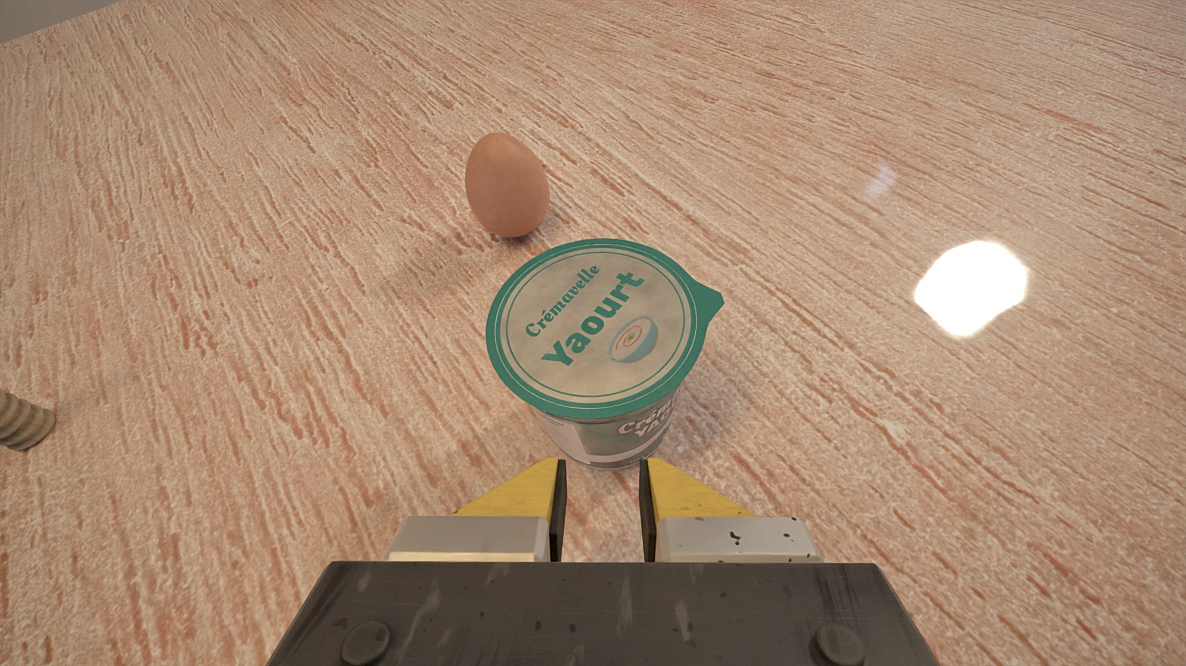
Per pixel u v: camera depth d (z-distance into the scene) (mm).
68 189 339
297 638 68
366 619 70
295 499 198
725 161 297
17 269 295
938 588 162
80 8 684
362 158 330
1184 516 168
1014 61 333
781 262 248
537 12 436
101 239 304
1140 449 182
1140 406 191
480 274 260
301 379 231
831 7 397
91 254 297
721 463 192
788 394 206
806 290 237
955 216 256
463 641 67
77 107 408
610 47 389
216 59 438
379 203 301
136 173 343
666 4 424
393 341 240
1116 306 217
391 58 409
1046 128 290
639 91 349
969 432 191
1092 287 224
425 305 251
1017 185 265
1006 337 213
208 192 323
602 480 192
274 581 181
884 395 203
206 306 264
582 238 269
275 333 249
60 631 177
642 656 65
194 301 267
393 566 79
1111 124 288
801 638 68
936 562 167
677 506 108
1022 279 230
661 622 70
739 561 89
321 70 408
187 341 251
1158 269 227
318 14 475
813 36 373
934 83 326
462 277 260
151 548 191
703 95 339
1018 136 288
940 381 204
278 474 205
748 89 339
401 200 301
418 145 333
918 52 349
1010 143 285
